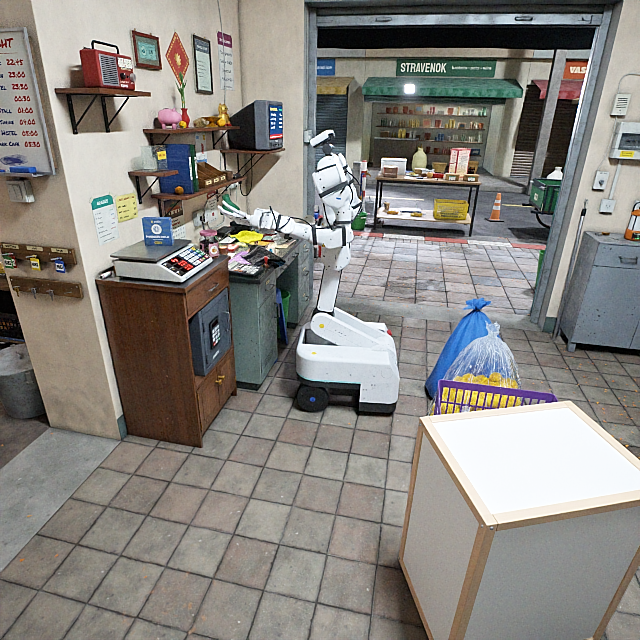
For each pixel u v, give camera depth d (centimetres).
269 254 270.6
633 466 124.4
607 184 307.7
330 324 248.8
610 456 128.1
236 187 334.1
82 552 171.7
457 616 123.1
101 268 202.3
